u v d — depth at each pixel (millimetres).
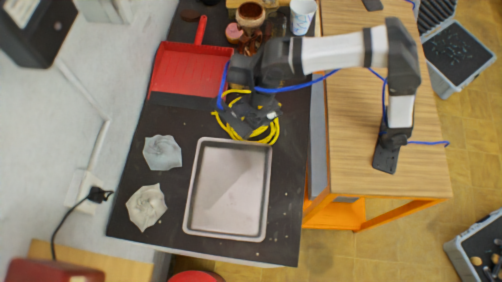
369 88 992
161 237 807
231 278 1538
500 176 1752
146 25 931
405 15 1129
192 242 803
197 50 1034
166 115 955
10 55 422
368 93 984
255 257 788
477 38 2201
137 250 1106
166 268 1499
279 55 605
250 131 692
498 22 2281
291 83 1003
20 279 371
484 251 1432
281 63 597
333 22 1107
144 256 1190
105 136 744
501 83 2033
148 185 865
